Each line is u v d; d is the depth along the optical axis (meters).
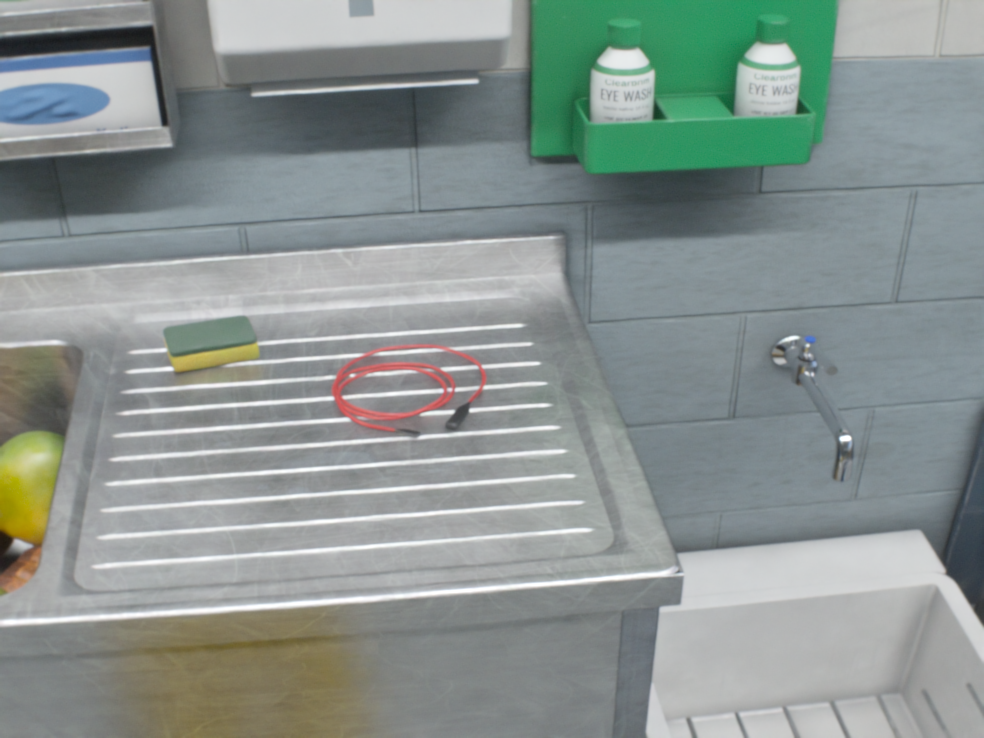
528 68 1.526
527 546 1.243
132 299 1.639
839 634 2.018
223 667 1.216
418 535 1.259
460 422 1.405
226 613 1.163
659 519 1.263
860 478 2.004
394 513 1.284
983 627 2.062
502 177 1.612
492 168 1.603
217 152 1.546
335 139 1.554
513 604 1.197
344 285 1.664
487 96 1.542
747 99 1.499
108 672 1.204
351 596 1.175
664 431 1.897
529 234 1.662
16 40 1.421
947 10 1.534
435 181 1.605
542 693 1.292
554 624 1.229
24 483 1.487
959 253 1.762
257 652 1.208
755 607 1.954
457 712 1.295
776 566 2.015
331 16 1.326
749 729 2.079
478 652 1.242
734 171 1.644
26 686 1.205
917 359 1.869
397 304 1.640
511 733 1.327
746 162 1.523
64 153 1.432
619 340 1.787
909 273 1.773
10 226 1.572
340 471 1.347
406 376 1.499
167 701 1.239
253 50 1.340
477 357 1.532
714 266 1.730
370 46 1.355
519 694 1.288
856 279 1.769
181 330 1.531
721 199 1.667
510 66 1.522
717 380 1.850
